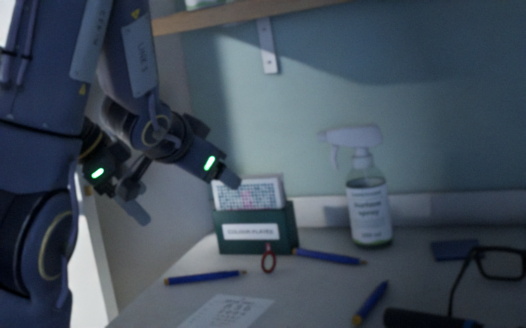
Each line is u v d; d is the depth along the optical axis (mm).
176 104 1484
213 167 982
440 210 1253
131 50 791
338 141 1211
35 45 661
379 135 1186
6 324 694
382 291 1049
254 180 1277
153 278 1638
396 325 937
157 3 1443
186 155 971
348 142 1205
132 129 876
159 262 1617
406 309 941
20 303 698
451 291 955
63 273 707
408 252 1183
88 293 1495
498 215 1207
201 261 1336
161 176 1551
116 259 1678
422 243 1207
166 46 1459
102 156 1092
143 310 1179
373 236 1212
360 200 1206
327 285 1126
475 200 1219
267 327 1034
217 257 1339
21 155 665
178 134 929
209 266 1304
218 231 1336
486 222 1220
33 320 702
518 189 1185
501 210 1202
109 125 908
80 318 1528
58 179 684
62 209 686
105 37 781
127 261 1663
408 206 1280
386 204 1208
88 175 1099
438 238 1213
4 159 671
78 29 662
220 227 1331
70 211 695
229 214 1314
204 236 1537
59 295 734
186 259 1362
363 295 1068
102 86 857
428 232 1247
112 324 1151
